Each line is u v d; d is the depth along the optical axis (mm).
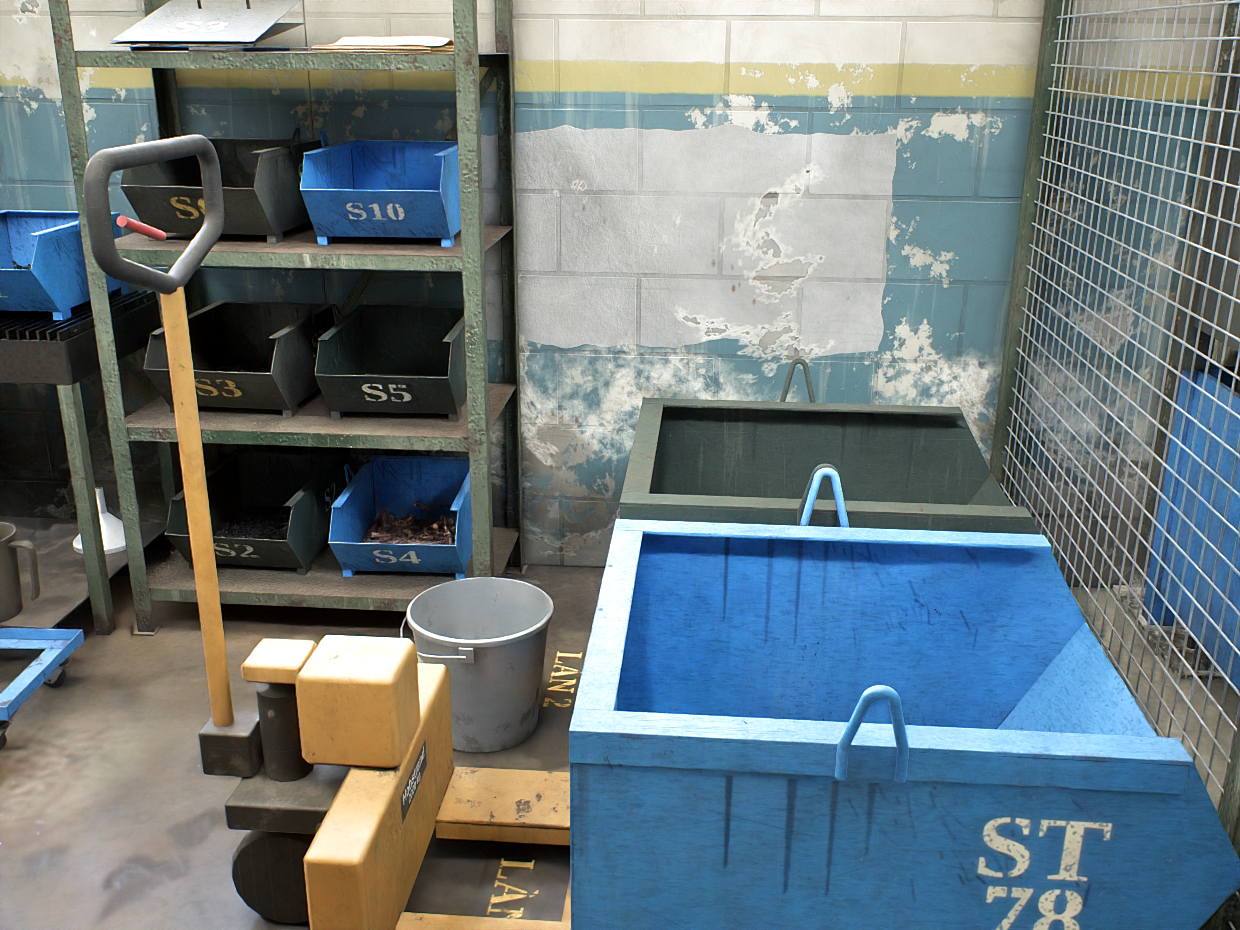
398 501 3146
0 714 2296
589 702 1488
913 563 2045
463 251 2473
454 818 2034
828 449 2782
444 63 2355
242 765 1847
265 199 2540
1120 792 1398
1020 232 2800
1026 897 1456
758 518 2131
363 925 1635
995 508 2127
